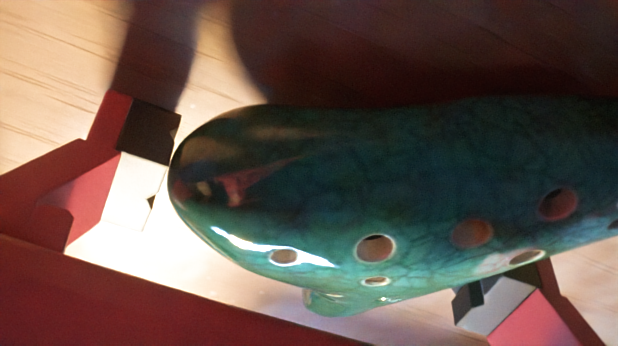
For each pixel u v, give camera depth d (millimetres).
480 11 114
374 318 183
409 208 108
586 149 106
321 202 106
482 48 119
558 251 119
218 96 131
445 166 105
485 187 105
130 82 130
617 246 155
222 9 117
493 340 142
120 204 121
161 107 134
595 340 126
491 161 105
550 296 132
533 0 111
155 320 82
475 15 114
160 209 157
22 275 79
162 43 123
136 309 82
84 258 173
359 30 118
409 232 110
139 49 124
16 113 138
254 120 112
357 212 108
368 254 115
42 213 96
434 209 107
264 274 118
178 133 139
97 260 173
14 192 96
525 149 105
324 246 110
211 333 84
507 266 121
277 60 124
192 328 83
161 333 81
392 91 127
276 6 116
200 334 83
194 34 121
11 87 133
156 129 121
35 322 75
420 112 110
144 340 79
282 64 125
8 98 135
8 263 79
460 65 122
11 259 80
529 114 109
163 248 167
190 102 133
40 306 77
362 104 130
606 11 111
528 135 106
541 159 105
